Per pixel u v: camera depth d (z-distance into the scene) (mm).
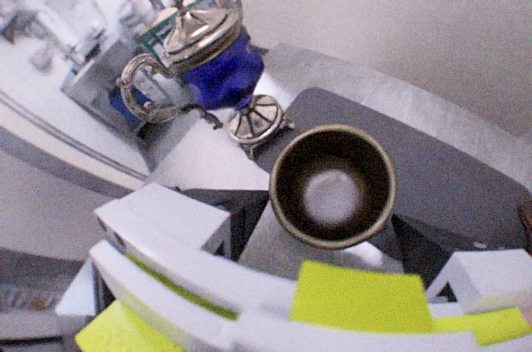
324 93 234
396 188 94
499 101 398
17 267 436
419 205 137
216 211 64
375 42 642
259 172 204
